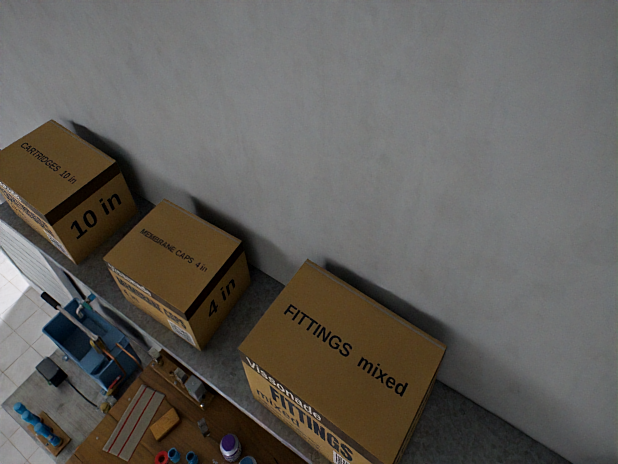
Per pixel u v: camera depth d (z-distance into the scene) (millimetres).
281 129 626
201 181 857
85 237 942
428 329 715
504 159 451
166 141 842
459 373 740
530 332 582
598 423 613
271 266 903
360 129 541
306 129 596
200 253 810
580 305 507
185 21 605
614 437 611
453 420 746
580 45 351
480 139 454
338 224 684
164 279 775
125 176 1065
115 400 1964
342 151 582
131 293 843
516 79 396
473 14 384
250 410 758
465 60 413
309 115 577
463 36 400
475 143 460
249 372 688
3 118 1347
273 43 537
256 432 1715
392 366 631
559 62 367
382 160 550
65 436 1995
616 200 410
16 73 1070
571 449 686
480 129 447
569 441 677
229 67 610
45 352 2934
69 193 878
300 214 728
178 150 836
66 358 2236
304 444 724
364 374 624
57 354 2254
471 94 430
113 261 800
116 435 1706
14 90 1148
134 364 2177
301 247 789
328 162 611
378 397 603
